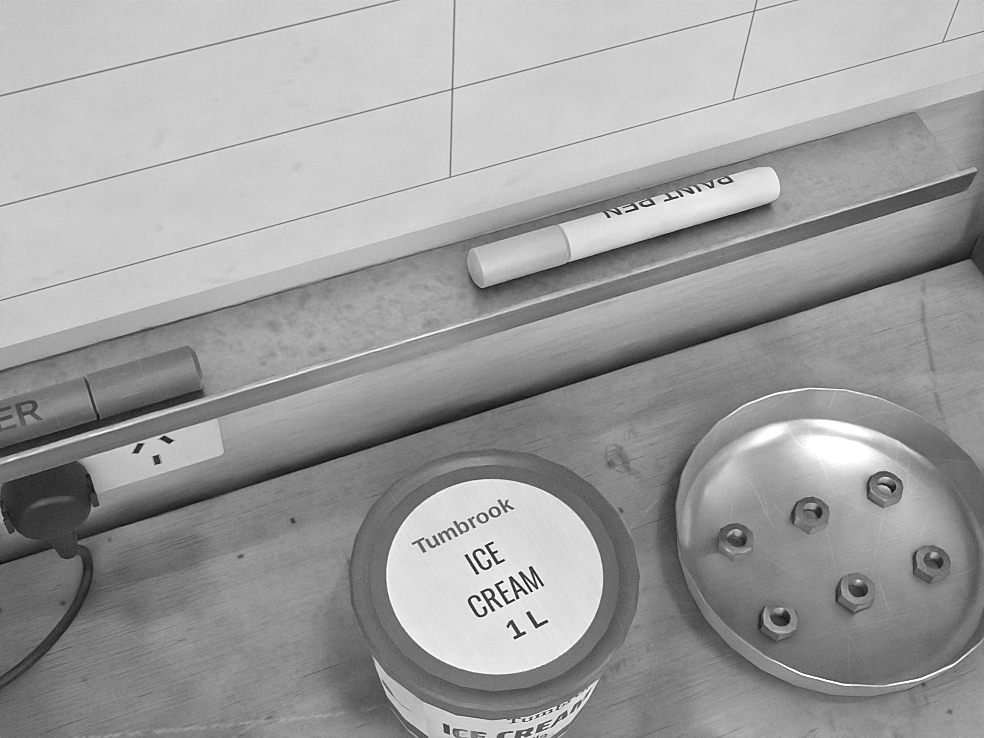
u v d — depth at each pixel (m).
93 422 0.591
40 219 0.544
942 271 0.910
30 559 0.777
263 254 0.607
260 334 0.618
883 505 0.807
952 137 0.842
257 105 0.540
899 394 0.857
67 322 0.594
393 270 0.639
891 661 0.760
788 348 0.873
